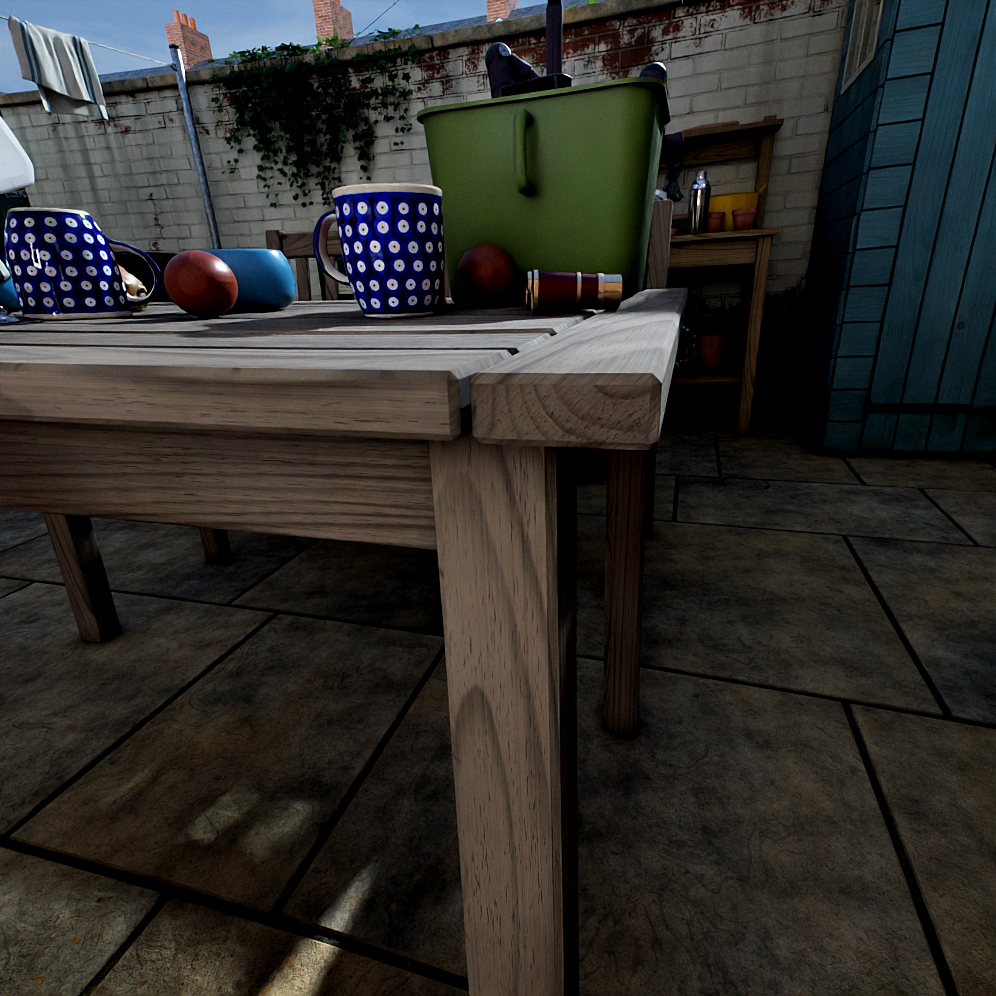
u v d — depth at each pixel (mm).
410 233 464
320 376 206
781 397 3183
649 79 558
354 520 290
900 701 1085
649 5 2809
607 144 584
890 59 2000
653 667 1196
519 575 254
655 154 655
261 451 293
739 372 2875
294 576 1622
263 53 3393
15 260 564
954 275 2121
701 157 2902
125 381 232
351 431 209
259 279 650
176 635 1380
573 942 360
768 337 3112
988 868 800
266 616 1435
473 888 323
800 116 2799
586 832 854
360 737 1044
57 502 347
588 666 1196
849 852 820
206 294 543
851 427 2361
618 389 176
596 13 2877
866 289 2205
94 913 792
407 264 470
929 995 670
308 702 1137
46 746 1076
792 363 3116
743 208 2498
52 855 881
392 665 1228
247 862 841
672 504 2000
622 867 806
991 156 2000
